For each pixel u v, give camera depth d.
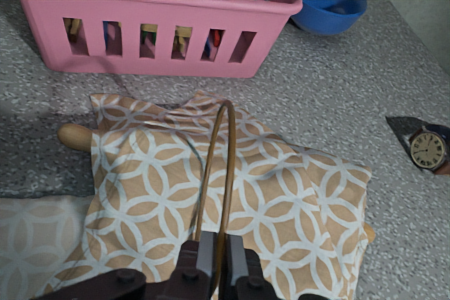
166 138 0.258
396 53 0.476
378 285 0.278
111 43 0.361
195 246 0.146
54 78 0.323
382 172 0.347
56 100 0.310
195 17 0.303
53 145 0.284
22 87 0.309
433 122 0.410
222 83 0.368
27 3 0.268
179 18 0.301
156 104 0.332
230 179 0.151
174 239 0.236
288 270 0.238
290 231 0.238
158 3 0.281
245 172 0.251
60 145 0.285
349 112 0.387
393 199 0.331
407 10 0.652
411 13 0.660
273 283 0.238
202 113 0.320
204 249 0.135
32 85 0.313
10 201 0.244
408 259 0.297
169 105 0.335
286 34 0.444
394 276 0.285
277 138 0.280
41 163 0.273
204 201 0.242
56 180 0.268
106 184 0.239
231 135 0.160
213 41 0.394
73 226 0.244
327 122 0.370
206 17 0.305
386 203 0.326
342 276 0.234
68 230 0.243
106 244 0.241
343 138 0.362
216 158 0.254
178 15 0.298
